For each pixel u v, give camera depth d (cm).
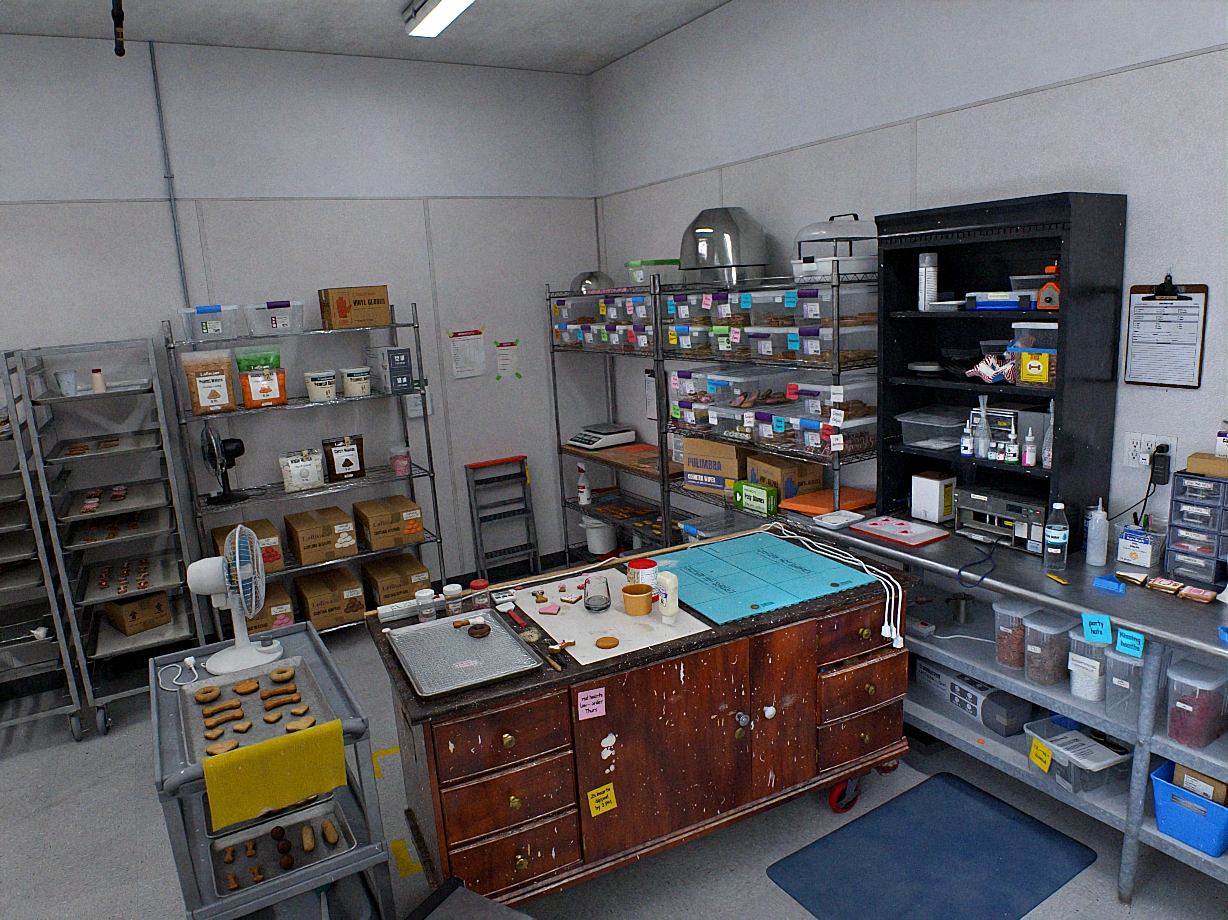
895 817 268.0
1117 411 259.4
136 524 373.8
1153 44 231.5
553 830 213.1
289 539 437.3
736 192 403.7
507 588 268.1
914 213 273.7
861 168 334.0
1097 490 259.4
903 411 309.4
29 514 352.5
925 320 308.4
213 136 402.9
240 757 165.9
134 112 383.2
